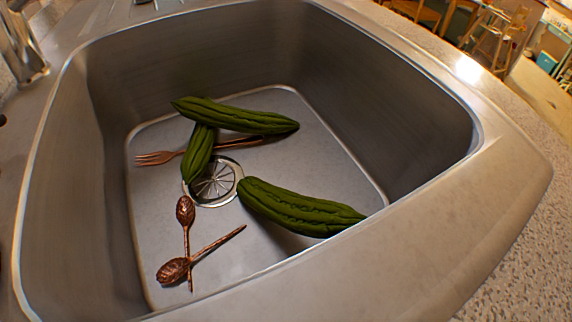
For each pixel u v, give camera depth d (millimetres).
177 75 363
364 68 288
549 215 117
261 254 268
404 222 113
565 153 162
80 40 256
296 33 383
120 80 318
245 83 435
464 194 124
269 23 370
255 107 422
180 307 86
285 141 375
